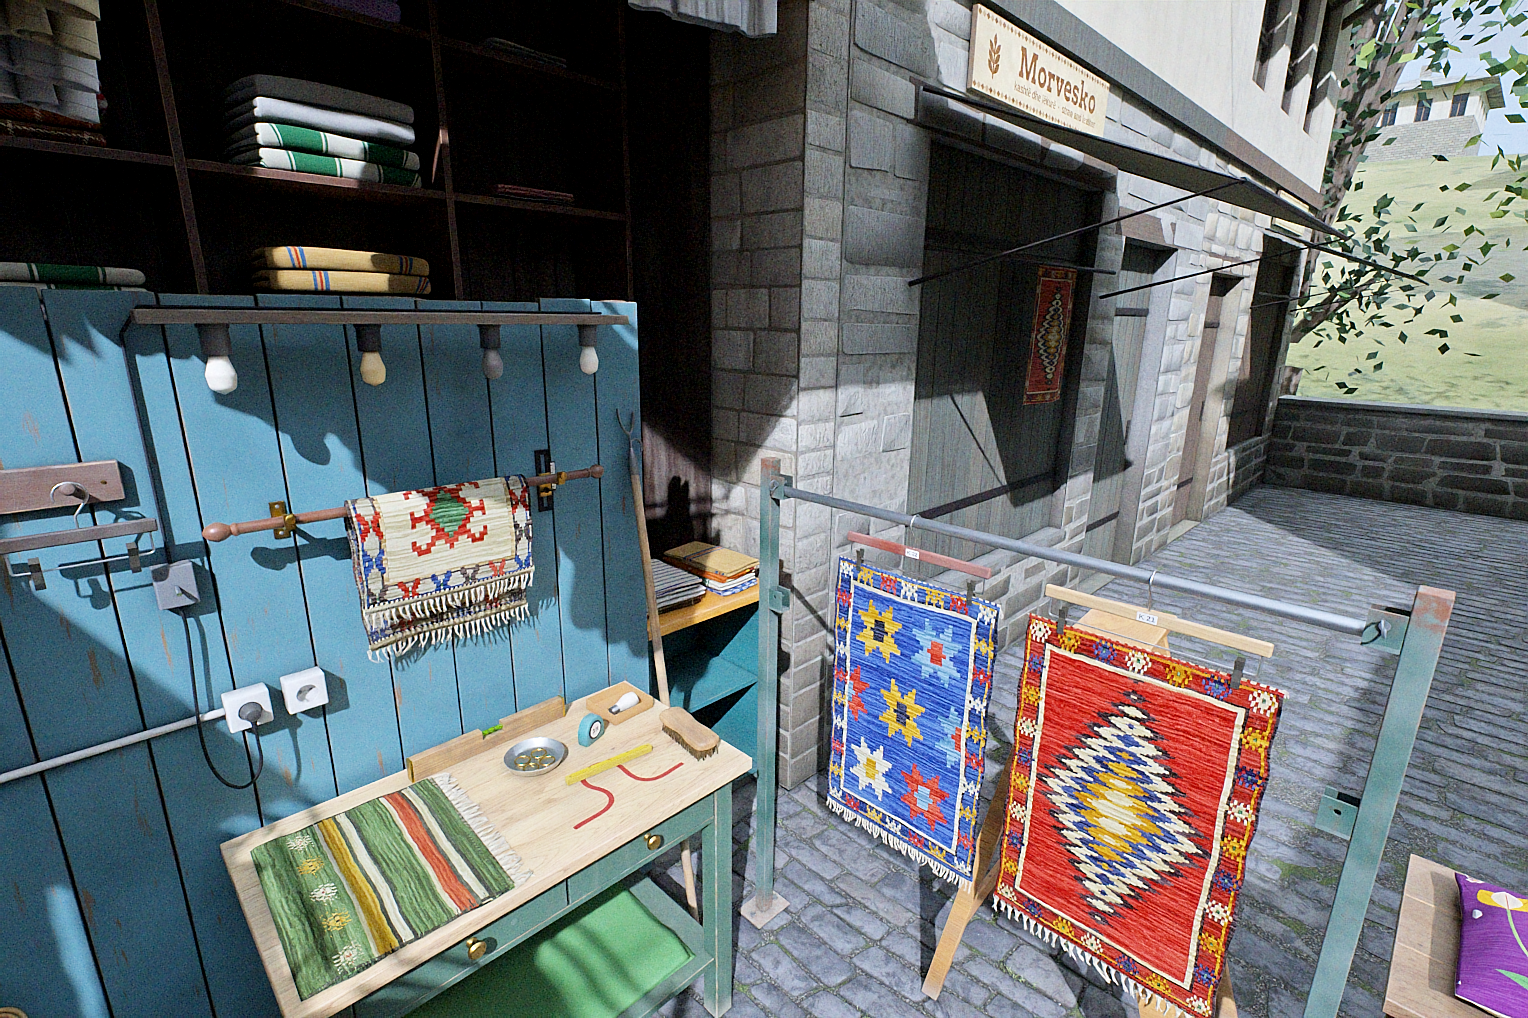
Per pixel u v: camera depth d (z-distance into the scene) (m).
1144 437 5.234
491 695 1.857
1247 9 4.930
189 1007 1.500
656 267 2.849
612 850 1.543
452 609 1.685
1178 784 1.316
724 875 1.829
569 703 1.995
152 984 1.444
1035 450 4.055
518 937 1.413
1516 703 3.609
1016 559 3.969
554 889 1.451
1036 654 1.470
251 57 2.218
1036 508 4.223
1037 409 3.970
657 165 2.737
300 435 1.441
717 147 2.515
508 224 2.875
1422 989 1.260
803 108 2.232
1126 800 1.391
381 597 1.507
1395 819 2.755
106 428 1.235
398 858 1.409
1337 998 1.180
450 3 2.576
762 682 2.072
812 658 2.804
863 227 2.513
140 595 1.311
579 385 1.863
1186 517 6.861
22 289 1.134
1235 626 4.483
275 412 1.406
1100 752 1.410
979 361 3.422
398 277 2.268
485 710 1.853
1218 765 1.262
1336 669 3.947
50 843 1.289
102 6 1.975
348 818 1.518
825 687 2.906
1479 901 1.375
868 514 1.700
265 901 1.314
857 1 2.284
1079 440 4.279
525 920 1.414
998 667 3.913
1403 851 2.587
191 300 1.282
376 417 1.534
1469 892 1.411
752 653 2.783
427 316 1.417
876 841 2.599
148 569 1.312
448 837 1.467
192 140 2.159
